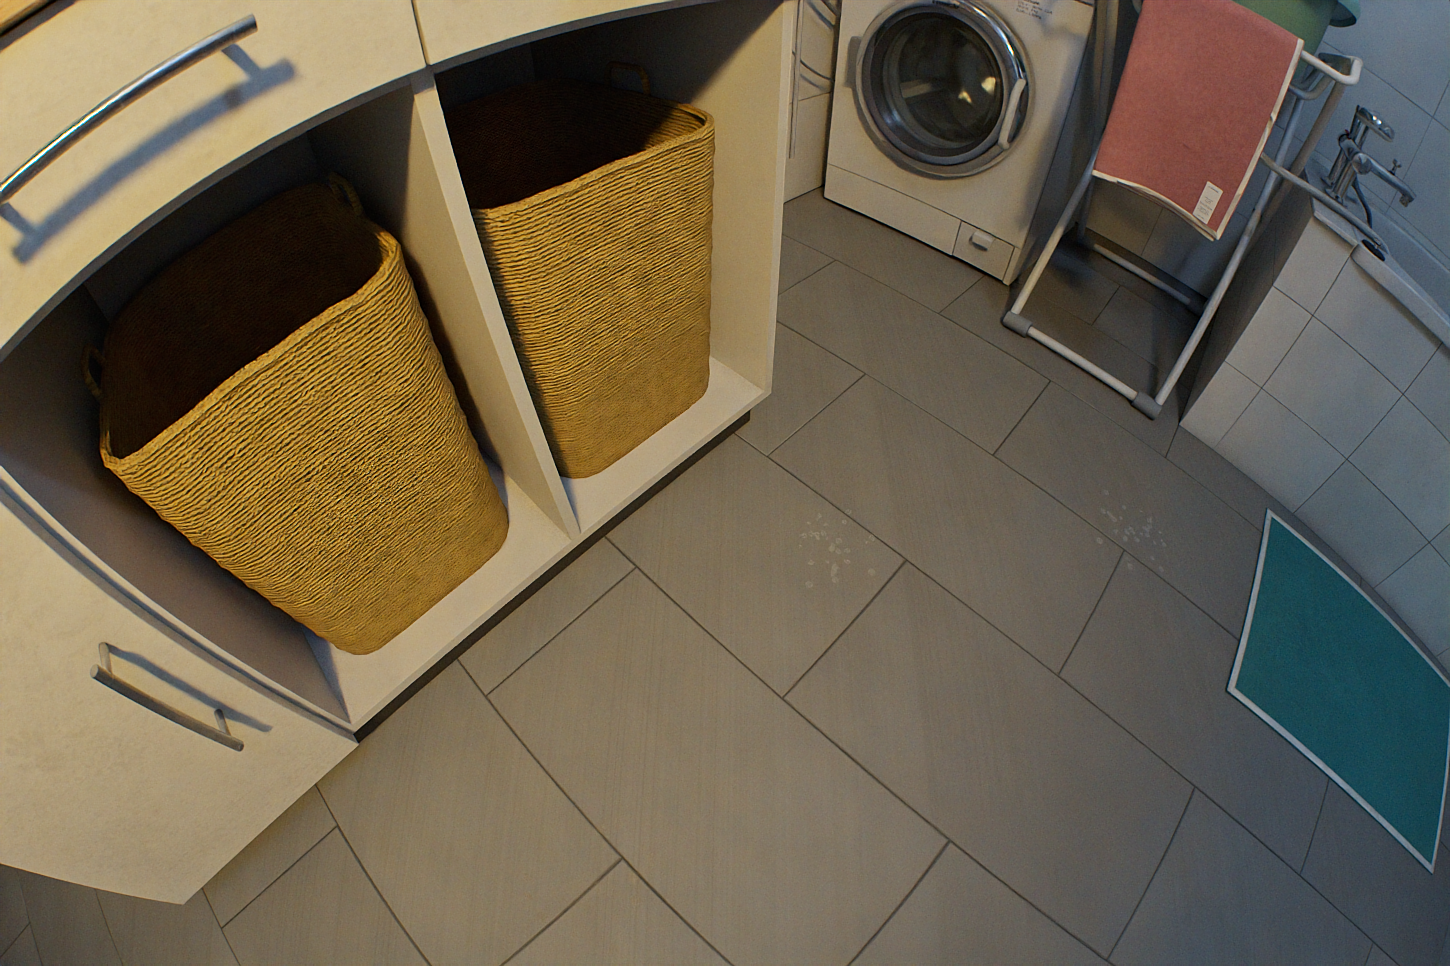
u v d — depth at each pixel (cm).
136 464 32.6
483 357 56.4
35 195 13.8
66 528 25.7
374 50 25.9
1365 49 58.9
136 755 36.1
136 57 14.6
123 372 44.4
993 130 106.0
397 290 45.8
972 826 68.7
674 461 87.9
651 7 39.2
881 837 68.5
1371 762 64.3
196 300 56.1
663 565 91.2
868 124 130.4
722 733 76.7
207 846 48.4
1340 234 60.2
